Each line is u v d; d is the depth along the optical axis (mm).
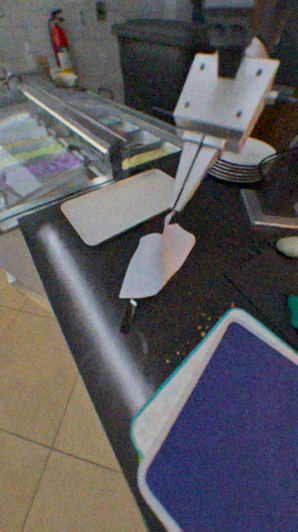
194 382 208
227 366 218
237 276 298
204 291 285
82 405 893
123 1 1812
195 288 288
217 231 366
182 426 185
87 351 234
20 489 722
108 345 238
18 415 868
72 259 324
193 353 230
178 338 243
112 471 756
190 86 195
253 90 171
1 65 1445
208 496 156
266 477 162
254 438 179
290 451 172
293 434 180
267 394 201
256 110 179
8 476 744
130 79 1222
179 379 212
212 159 217
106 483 735
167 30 958
